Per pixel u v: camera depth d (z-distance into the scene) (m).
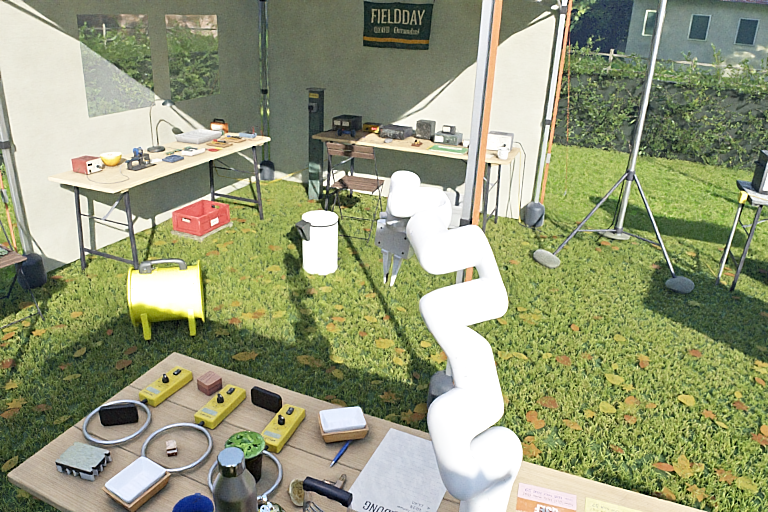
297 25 5.526
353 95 5.566
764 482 2.272
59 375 2.812
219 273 4.038
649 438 2.556
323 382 2.902
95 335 3.158
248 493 1.021
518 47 4.802
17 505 2.032
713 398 2.874
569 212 5.682
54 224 3.830
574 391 2.875
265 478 1.312
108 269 3.994
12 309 3.367
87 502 1.204
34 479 1.251
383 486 1.307
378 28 5.166
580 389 2.884
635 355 3.252
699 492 2.231
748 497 2.230
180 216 4.554
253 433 1.311
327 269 4.060
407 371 3.001
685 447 2.488
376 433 1.480
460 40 4.975
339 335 3.319
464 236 1.095
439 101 5.253
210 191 5.440
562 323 3.532
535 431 2.609
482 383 1.009
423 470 1.361
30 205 3.620
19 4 3.255
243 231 4.753
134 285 3.042
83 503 1.200
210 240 4.548
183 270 3.174
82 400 2.613
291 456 1.385
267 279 3.943
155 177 3.670
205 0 4.815
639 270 4.385
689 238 5.121
